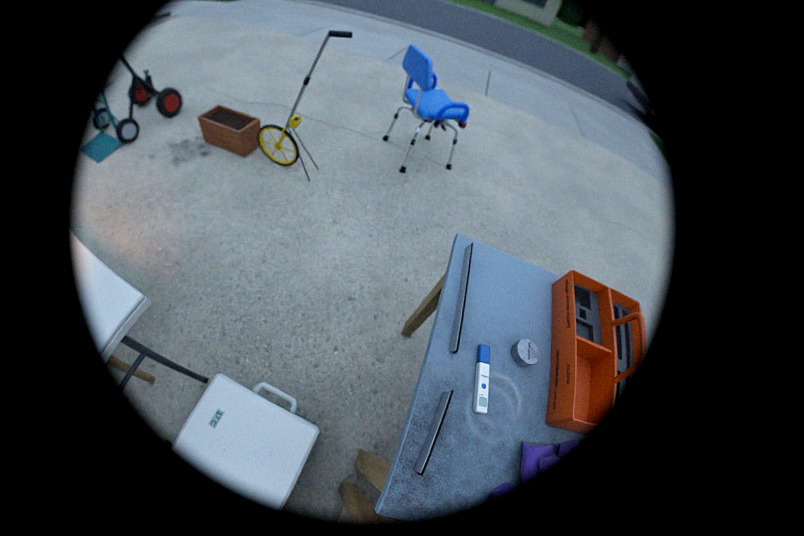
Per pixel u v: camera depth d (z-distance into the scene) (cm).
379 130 241.4
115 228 133.5
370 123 246.7
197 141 191.4
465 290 63.1
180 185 161.8
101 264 50.6
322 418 99.5
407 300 139.3
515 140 279.3
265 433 65.2
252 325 117.8
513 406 49.7
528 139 287.9
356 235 160.8
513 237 183.1
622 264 186.4
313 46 362.3
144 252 128.9
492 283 68.5
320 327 123.0
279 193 171.8
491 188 214.8
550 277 73.1
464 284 64.7
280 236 151.1
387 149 224.3
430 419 46.4
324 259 146.5
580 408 49.9
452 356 54.8
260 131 171.8
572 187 241.8
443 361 53.9
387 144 229.1
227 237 144.5
